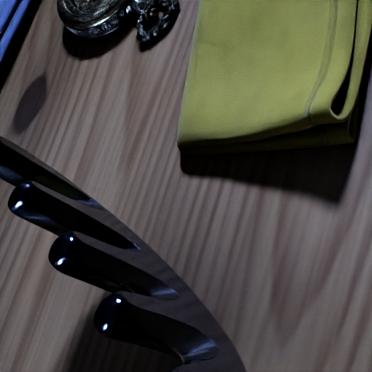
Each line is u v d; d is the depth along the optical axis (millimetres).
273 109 191
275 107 191
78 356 211
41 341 222
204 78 215
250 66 206
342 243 177
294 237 186
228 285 191
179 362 190
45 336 222
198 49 219
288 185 193
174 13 246
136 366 198
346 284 172
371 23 192
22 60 291
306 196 189
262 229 192
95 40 269
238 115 200
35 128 268
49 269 233
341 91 186
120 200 227
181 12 247
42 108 270
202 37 220
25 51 293
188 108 213
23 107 278
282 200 192
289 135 193
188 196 212
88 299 218
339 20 195
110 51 261
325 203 184
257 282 186
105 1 258
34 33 294
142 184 224
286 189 193
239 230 196
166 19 245
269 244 189
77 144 250
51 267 233
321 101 176
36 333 225
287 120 185
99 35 264
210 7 221
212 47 217
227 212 201
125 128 239
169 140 225
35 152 262
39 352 221
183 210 211
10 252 247
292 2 207
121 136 239
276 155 199
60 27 285
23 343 226
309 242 183
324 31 196
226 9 218
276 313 180
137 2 254
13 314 234
